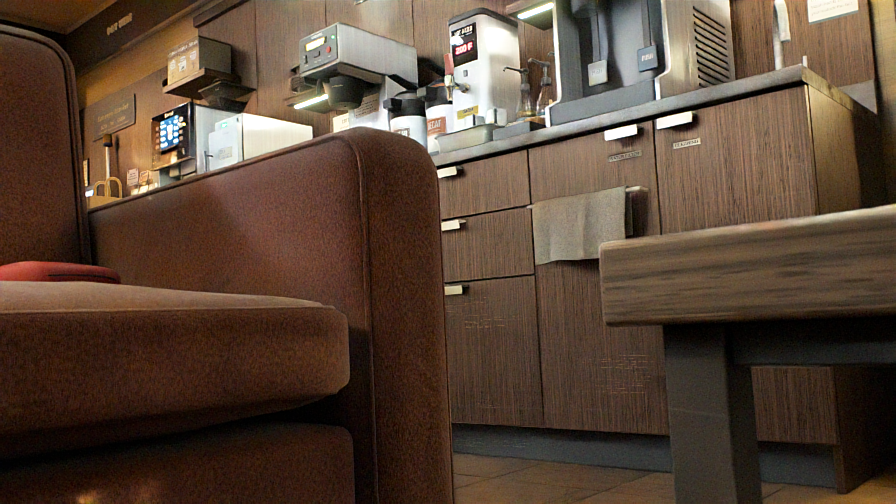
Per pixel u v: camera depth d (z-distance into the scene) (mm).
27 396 495
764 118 1698
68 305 541
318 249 783
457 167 2260
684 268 332
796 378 1635
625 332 1906
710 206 1773
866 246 285
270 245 830
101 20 5417
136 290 601
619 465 1982
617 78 2245
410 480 754
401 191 783
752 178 1711
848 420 1641
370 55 3047
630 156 1913
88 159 5485
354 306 757
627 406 1895
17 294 527
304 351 661
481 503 1670
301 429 713
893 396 1944
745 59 2377
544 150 2086
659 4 2164
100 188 5354
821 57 2230
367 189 766
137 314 559
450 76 2627
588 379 1971
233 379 608
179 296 613
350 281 760
